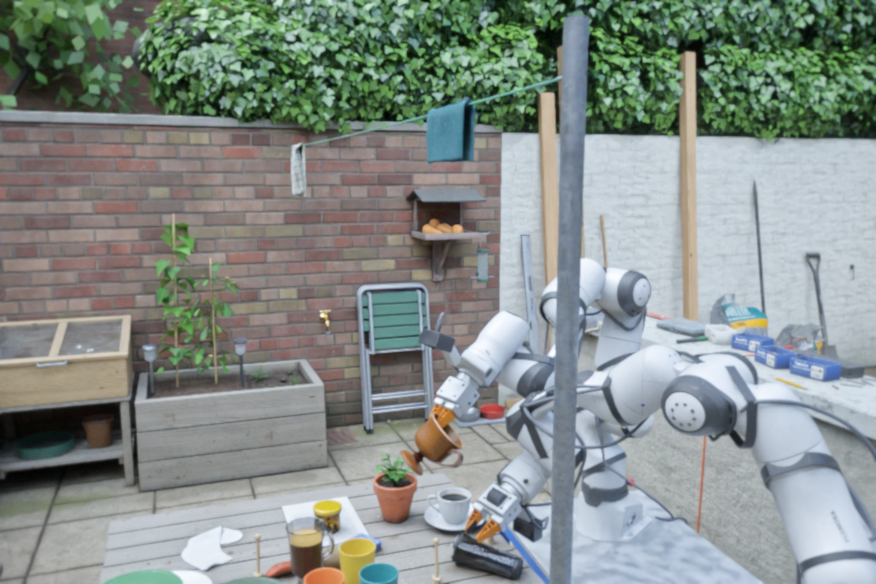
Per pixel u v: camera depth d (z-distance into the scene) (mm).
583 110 1236
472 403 1572
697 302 5178
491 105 4993
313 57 4098
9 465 3610
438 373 4814
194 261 4189
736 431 1268
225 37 3935
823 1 5206
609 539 1939
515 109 4794
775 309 5694
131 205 4034
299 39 4171
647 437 2858
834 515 1149
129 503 3555
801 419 1180
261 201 4263
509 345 1603
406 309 4572
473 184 4695
